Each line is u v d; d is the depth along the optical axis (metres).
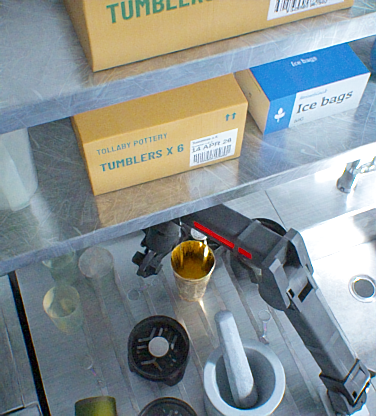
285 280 0.888
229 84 0.800
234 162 0.882
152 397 1.134
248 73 0.892
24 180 0.855
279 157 0.889
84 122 0.756
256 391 1.045
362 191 1.419
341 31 0.654
